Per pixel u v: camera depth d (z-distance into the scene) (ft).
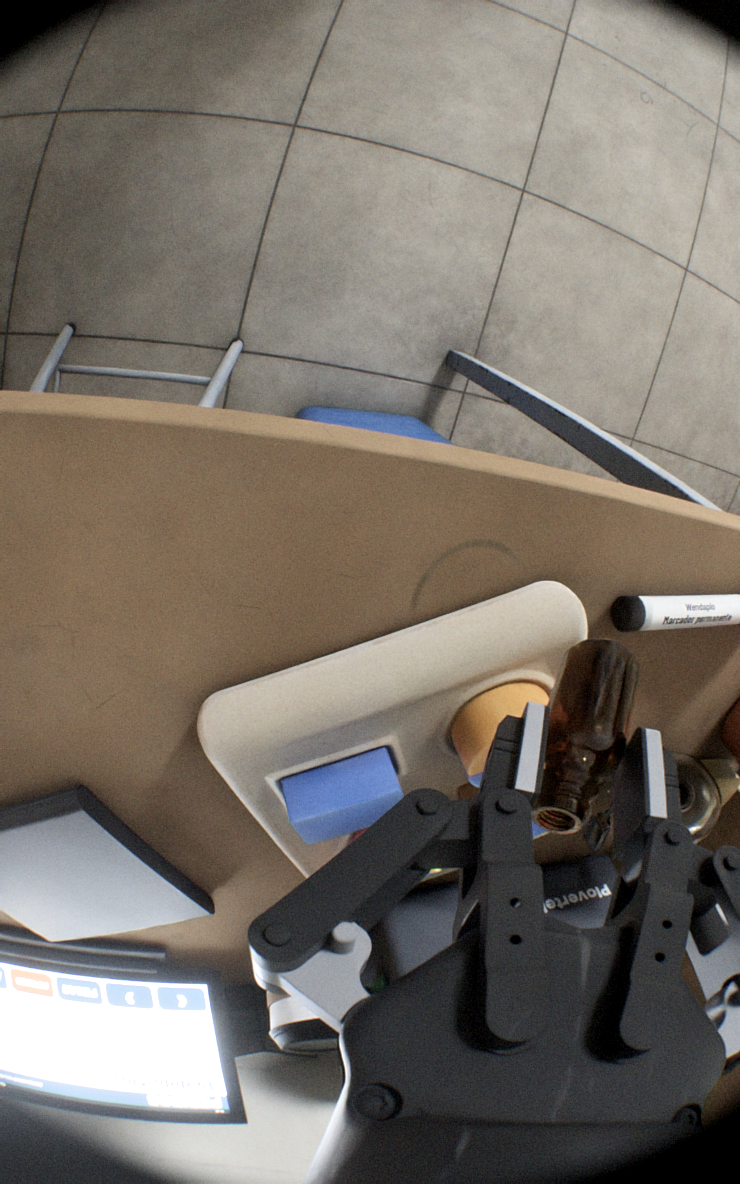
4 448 0.573
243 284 2.754
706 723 1.215
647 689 1.069
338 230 2.710
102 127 2.048
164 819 0.946
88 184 2.215
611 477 3.911
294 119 2.305
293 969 0.318
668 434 3.836
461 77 2.301
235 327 2.868
